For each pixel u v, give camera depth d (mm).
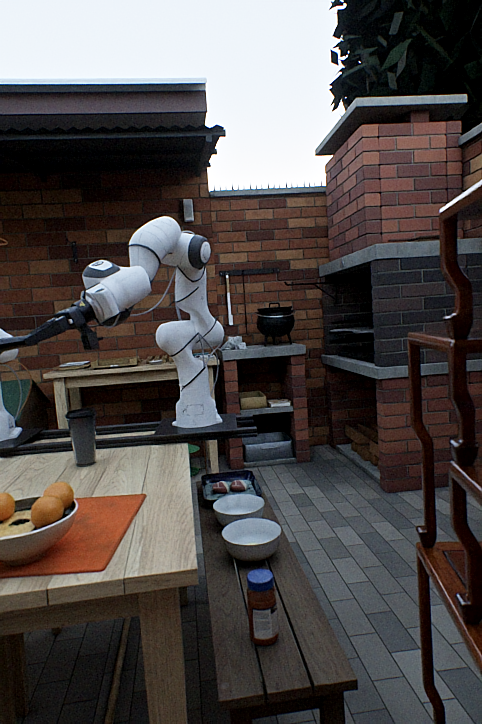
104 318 1191
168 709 911
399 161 3033
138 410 3961
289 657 984
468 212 703
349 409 4018
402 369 2935
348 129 3268
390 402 2960
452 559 995
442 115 3157
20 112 3328
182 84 3417
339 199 3463
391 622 1788
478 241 2933
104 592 826
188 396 1766
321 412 4147
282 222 3971
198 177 3863
